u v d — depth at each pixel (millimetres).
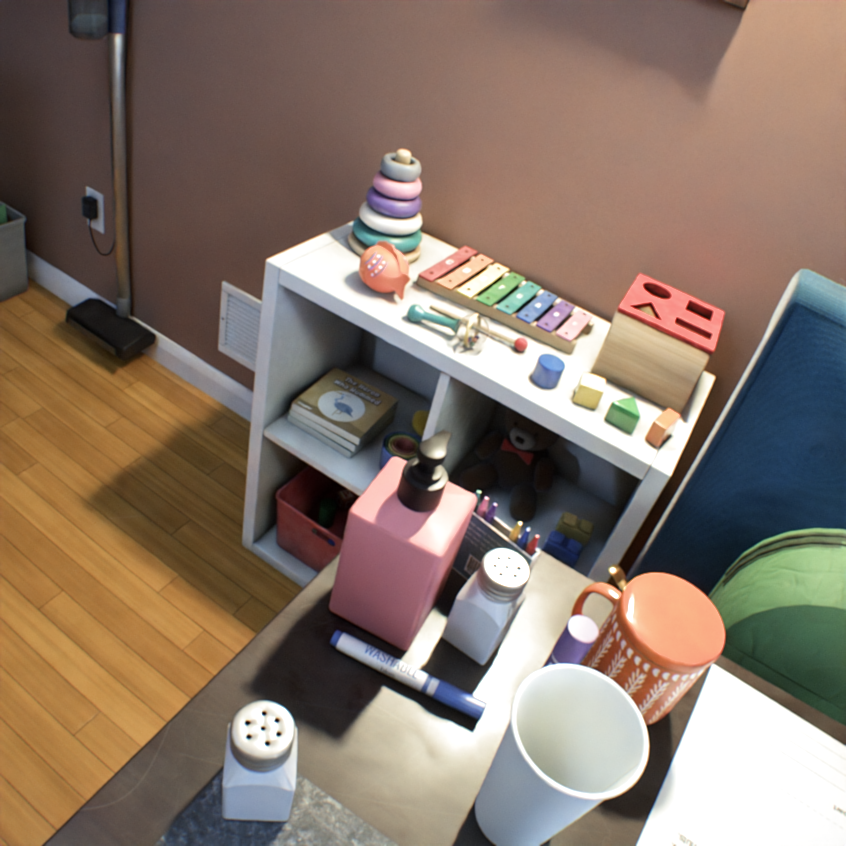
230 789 418
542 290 1268
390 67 1239
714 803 533
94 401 1807
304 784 483
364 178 1375
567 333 1107
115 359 1954
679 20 969
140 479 1644
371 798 488
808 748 589
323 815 468
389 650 588
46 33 1652
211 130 1518
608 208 1158
